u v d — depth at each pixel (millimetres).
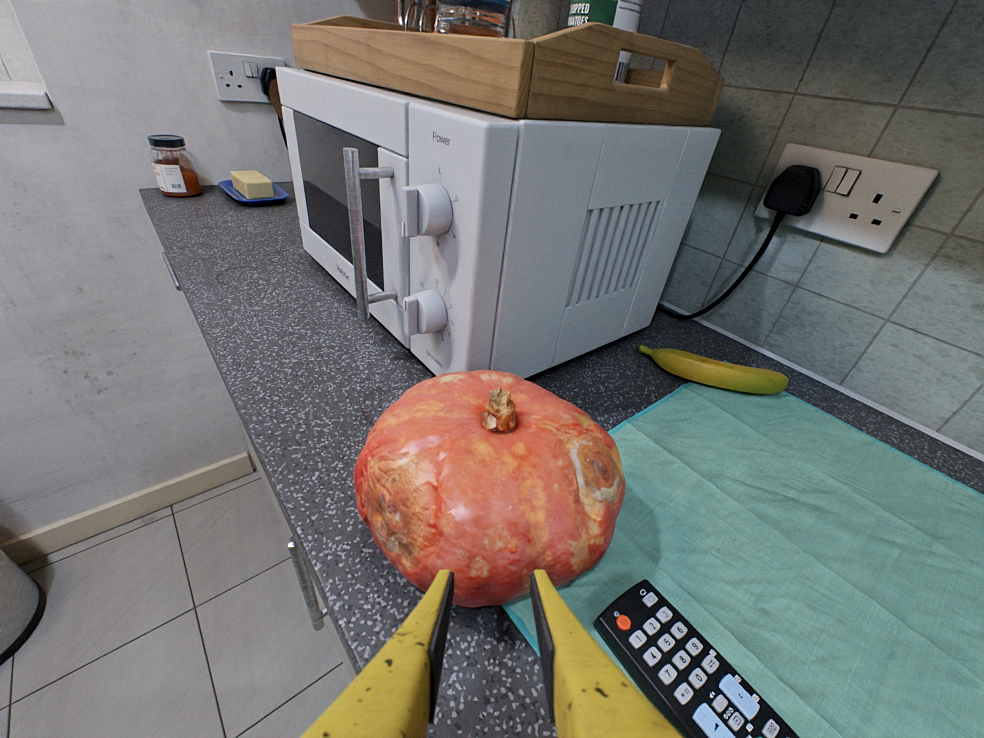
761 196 543
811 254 520
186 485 1285
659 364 526
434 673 88
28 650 960
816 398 518
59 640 982
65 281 886
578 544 239
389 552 253
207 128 904
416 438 259
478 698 236
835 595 308
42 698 896
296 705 934
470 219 320
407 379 461
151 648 989
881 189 448
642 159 396
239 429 1318
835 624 291
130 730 871
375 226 470
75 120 781
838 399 521
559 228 372
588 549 244
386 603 271
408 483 242
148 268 964
